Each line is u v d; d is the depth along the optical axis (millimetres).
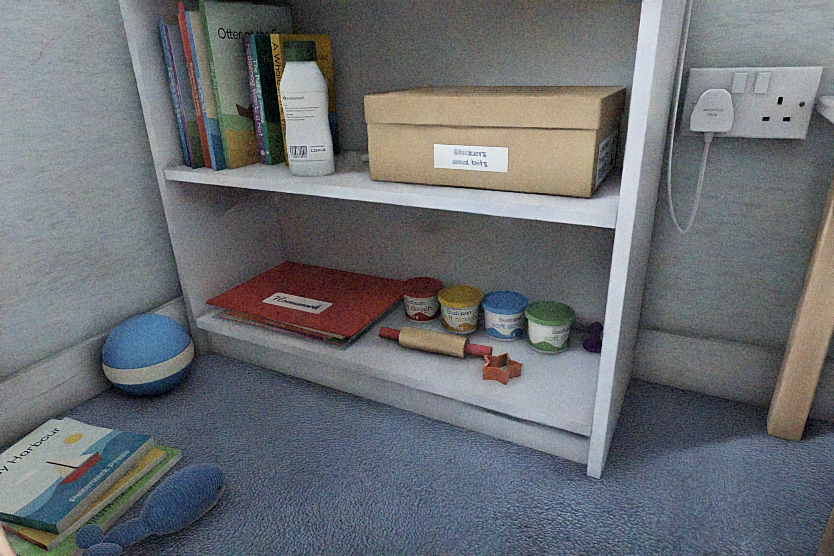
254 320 964
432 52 879
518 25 802
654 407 847
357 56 945
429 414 839
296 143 784
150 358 847
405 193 695
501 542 623
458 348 835
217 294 1048
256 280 1082
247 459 766
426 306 949
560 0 764
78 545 578
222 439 808
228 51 833
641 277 779
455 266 1004
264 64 848
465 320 911
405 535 636
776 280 782
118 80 889
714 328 847
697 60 732
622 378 767
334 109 951
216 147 858
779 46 686
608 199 632
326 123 785
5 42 742
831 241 658
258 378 959
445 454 763
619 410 814
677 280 848
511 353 861
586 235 867
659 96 595
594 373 800
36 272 825
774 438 773
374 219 1053
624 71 758
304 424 835
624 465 732
